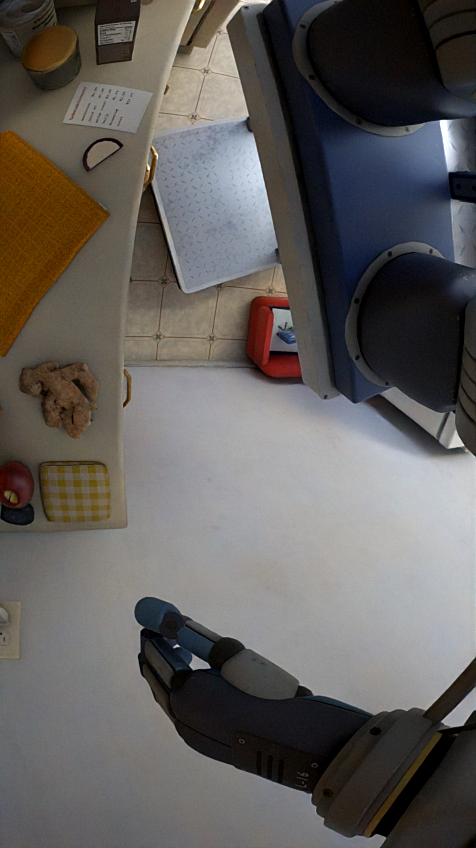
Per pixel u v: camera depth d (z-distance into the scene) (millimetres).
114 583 557
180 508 769
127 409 1095
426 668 486
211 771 302
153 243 1230
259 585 626
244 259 1223
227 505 809
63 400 477
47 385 458
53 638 422
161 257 1270
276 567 673
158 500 775
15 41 162
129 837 174
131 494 771
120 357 517
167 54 299
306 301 348
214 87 963
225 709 110
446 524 866
